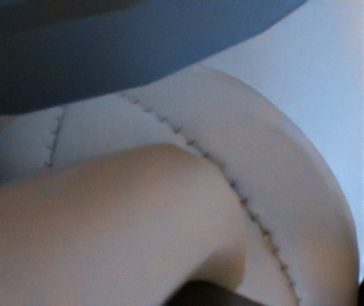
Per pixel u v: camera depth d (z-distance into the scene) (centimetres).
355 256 12.6
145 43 7.7
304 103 17.2
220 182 5.6
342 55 17.1
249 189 11.3
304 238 11.5
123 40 7.7
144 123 11.4
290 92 17.1
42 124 11.8
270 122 12.2
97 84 7.7
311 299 11.6
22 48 7.5
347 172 18.0
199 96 12.0
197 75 12.6
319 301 11.7
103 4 7.6
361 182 18.2
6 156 11.7
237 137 11.6
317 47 16.9
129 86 7.8
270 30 16.5
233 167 11.4
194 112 11.7
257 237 11.1
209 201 5.0
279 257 11.3
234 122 11.8
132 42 7.7
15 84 7.5
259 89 16.9
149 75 7.8
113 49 7.7
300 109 17.2
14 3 7.5
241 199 11.3
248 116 12.0
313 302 11.6
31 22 7.4
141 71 7.8
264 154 11.7
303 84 17.1
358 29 17.0
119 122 11.4
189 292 6.0
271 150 11.8
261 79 16.8
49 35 7.5
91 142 11.3
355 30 17.0
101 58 7.7
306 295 11.5
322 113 17.4
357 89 17.4
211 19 7.8
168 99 11.8
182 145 11.3
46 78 7.6
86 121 11.5
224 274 6.5
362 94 17.5
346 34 16.9
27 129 11.9
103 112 11.6
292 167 11.9
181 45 7.8
